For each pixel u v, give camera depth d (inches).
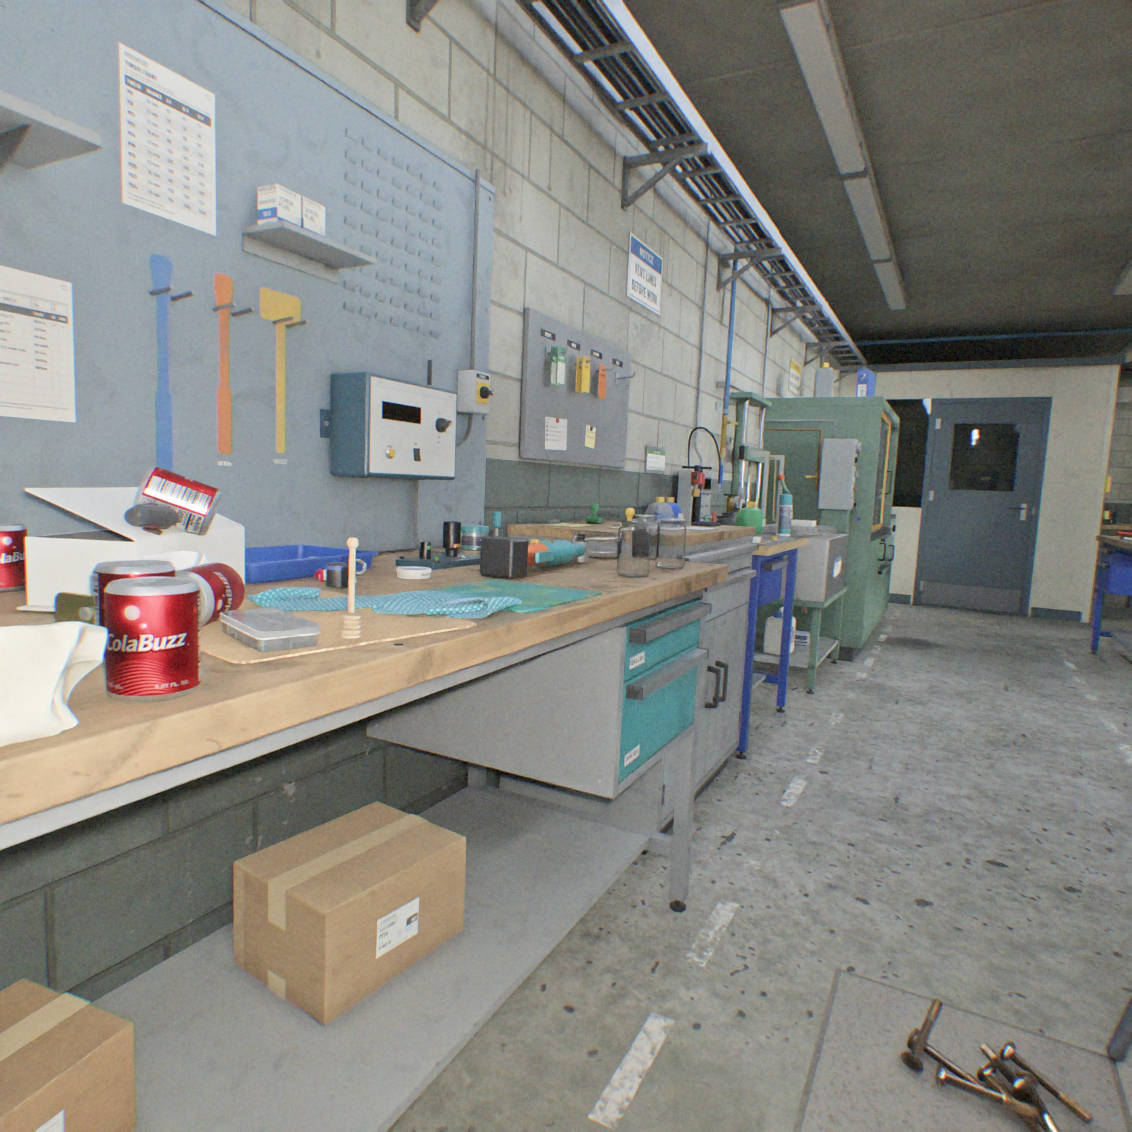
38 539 35.21
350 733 70.34
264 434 57.79
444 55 73.55
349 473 62.86
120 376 47.65
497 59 81.28
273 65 55.57
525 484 94.43
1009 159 148.34
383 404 62.93
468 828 76.11
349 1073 44.27
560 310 98.35
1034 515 279.97
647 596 54.13
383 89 66.72
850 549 189.57
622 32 80.68
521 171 87.34
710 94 128.82
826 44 104.70
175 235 50.04
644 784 85.41
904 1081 54.47
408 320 71.20
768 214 183.05
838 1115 51.23
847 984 65.03
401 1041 46.95
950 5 103.03
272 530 59.28
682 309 138.52
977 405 286.02
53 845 47.33
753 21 108.37
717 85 125.86
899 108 130.76
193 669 23.43
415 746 64.13
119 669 22.31
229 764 25.24
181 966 53.14
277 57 55.81
